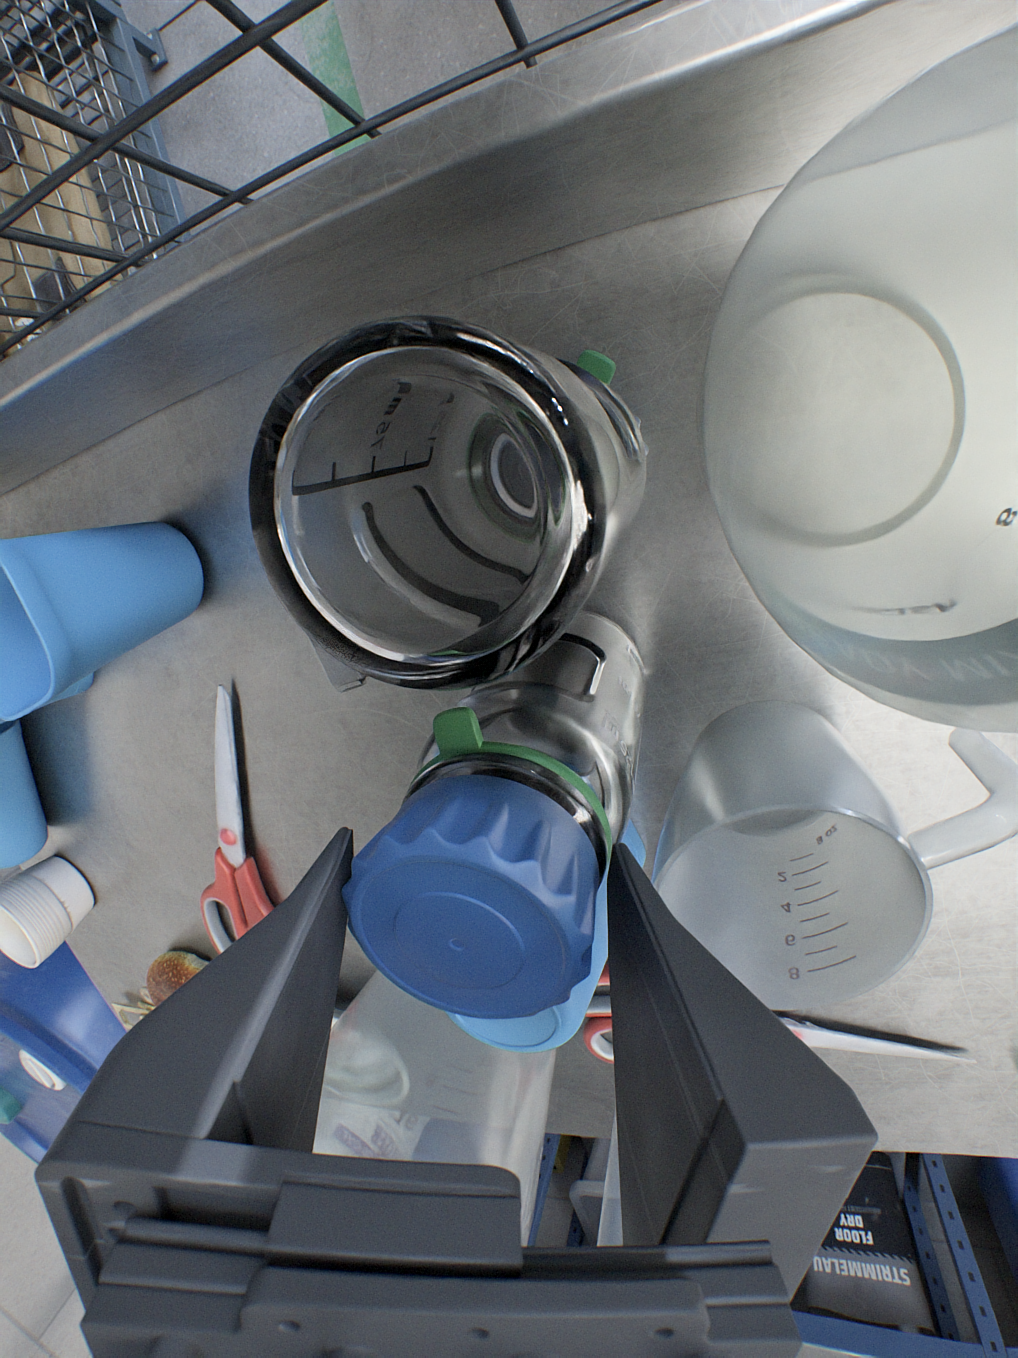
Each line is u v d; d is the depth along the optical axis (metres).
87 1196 0.067
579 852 0.131
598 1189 1.313
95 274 0.939
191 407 0.258
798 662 0.225
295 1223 0.060
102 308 0.154
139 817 0.371
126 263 0.187
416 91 0.924
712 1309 0.059
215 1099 0.073
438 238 0.162
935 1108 0.283
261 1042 0.085
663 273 0.192
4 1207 0.943
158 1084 0.073
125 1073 0.074
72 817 0.398
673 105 0.112
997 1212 1.159
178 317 0.161
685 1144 0.087
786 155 0.147
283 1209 0.062
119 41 0.898
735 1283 0.061
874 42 0.101
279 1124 0.093
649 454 0.215
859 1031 0.277
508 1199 0.065
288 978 0.098
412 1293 0.054
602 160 0.133
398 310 0.220
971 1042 0.262
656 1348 0.056
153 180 0.979
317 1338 0.054
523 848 0.119
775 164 0.153
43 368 0.167
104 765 0.363
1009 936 0.237
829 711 0.228
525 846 0.119
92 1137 0.065
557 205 0.157
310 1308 0.052
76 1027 0.691
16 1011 0.686
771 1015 0.094
